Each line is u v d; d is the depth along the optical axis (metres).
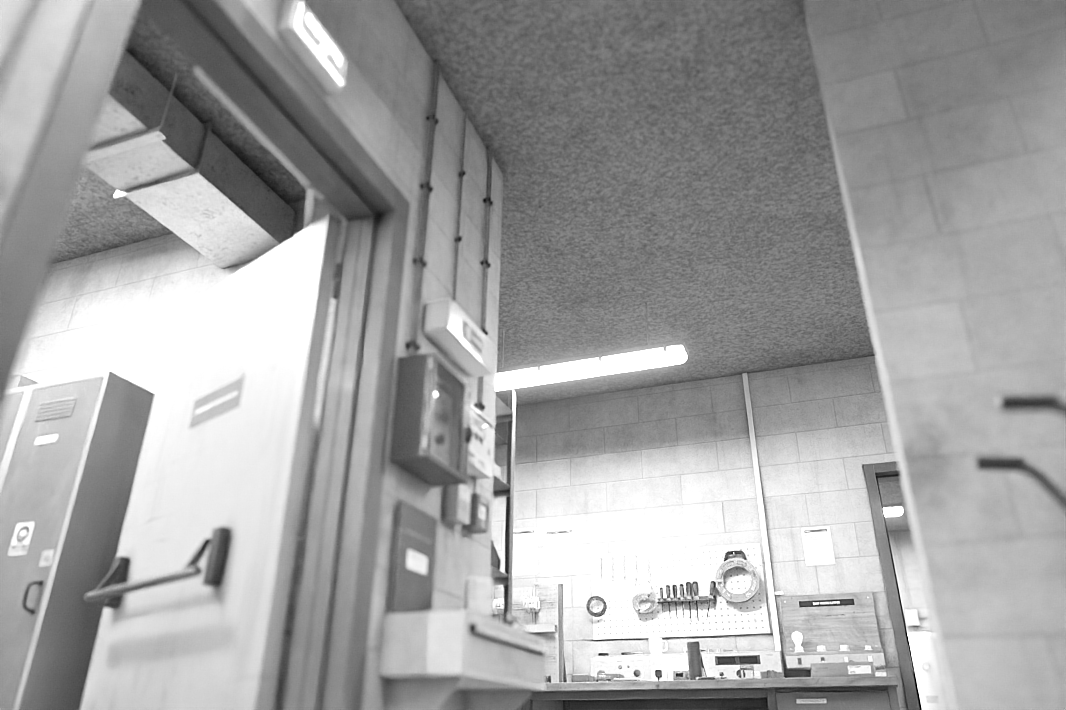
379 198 2.383
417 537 2.221
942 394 1.905
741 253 4.021
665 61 2.910
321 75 2.114
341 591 1.935
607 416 5.526
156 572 2.372
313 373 2.224
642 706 4.603
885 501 7.917
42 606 2.513
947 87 2.253
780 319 4.627
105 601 2.451
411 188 2.591
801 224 3.796
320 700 1.833
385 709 1.982
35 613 2.511
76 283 4.027
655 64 2.923
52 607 2.529
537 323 4.701
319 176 2.294
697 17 2.734
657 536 5.044
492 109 3.137
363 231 2.420
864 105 2.327
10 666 2.456
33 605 2.528
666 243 3.950
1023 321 1.909
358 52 2.386
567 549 5.217
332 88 2.155
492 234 3.248
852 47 2.430
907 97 2.286
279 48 1.969
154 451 2.687
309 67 2.090
